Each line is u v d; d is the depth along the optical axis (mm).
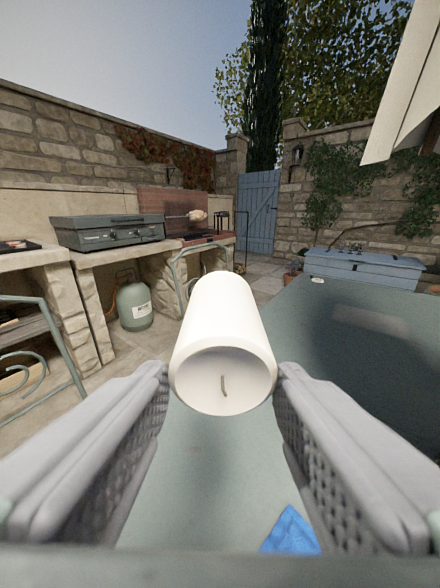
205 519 235
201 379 92
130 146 2977
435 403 370
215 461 288
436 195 2775
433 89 158
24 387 1220
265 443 310
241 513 239
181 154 3841
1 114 1996
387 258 2253
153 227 1627
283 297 803
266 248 4578
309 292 848
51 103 2273
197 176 4144
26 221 1375
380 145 216
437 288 1707
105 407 53
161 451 300
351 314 675
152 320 2036
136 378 71
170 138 3522
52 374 1321
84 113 2533
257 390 92
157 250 1568
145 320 1833
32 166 2254
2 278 1343
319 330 589
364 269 2214
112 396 58
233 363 88
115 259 1316
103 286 1898
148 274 2082
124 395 61
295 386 68
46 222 1461
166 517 236
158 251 1577
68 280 1144
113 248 1461
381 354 493
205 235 2643
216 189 4817
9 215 1304
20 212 1342
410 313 679
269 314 678
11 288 1390
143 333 1828
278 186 4009
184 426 334
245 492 257
